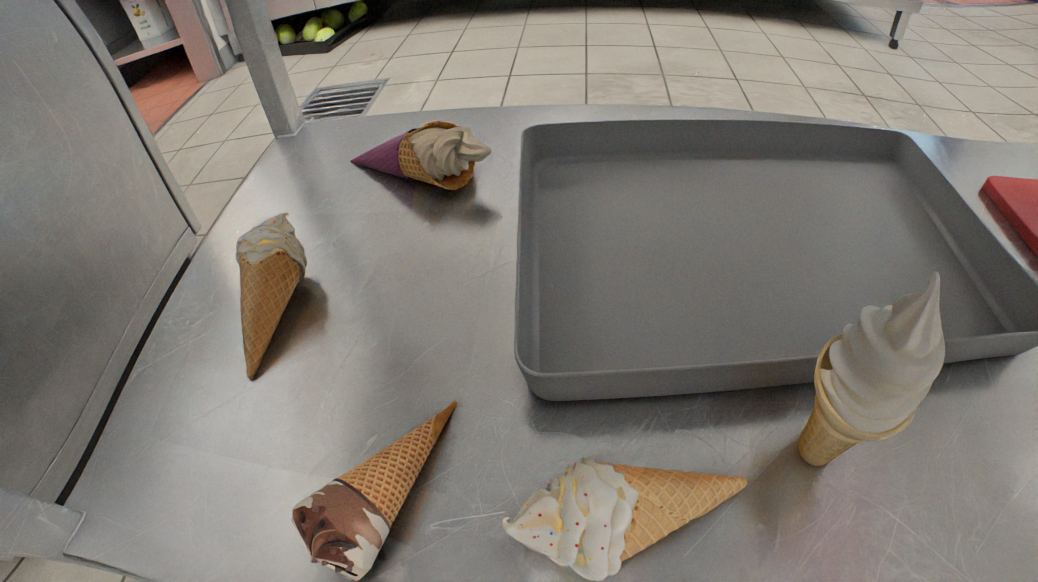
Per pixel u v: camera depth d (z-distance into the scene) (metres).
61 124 0.545
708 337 0.405
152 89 1.816
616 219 0.507
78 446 0.582
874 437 0.240
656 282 0.449
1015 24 1.554
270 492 0.350
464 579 0.302
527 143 0.555
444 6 1.793
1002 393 0.327
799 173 0.536
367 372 0.418
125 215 0.692
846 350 0.251
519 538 0.270
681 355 0.397
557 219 0.515
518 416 0.380
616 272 0.461
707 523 0.310
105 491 0.348
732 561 0.289
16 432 0.496
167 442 0.382
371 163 0.596
